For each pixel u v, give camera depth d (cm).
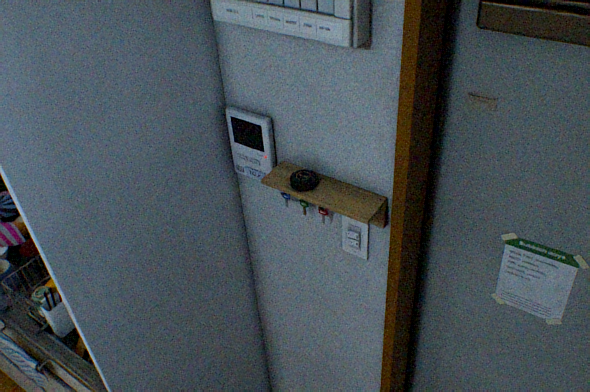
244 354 178.0
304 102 114.1
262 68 116.0
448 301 138.8
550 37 85.4
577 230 106.1
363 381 161.9
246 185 142.8
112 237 112.8
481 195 115.0
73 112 95.6
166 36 107.7
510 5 86.4
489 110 103.3
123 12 97.6
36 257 179.3
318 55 105.1
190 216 131.9
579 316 117.0
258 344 184.0
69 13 89.1
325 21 92.3
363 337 149.1
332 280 143.1
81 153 99.8
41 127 91.4
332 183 120.1
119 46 99.2
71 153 98.0
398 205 112.4
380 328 142.1
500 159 107.6
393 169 109.6
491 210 115.6
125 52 100.7
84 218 105.2
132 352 130.1
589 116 92.9
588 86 90.4
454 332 143.9
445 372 155.6
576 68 90.0
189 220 132.1
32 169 92.5
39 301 166.0
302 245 142.5
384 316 138.2
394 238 118.5
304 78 110.5
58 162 96.3
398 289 127.5
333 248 135.4
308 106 114.1
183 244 133.1
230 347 168.8
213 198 137.2
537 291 120.0
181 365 149.3
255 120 122.7
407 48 91.5
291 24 97.0
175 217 127.4
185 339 146.9
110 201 109.3
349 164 116.2
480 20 90.4
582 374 125.5
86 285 111.1
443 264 132.7
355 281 137.4
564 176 101.6
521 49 93.6
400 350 148.9
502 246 119.0
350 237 126.8
